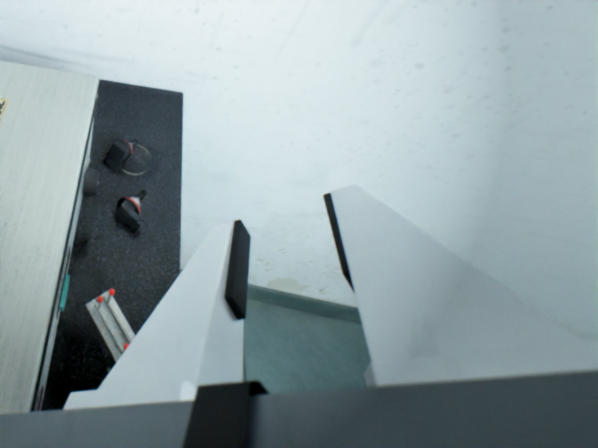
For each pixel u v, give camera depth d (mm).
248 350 1181
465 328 52
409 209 785
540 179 656
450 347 51
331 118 656
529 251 801
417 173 707
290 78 615
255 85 640
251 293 1234
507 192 694
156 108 655
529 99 553
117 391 71
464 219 772
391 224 79
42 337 283
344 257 81
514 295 53
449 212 766
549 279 857
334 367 1155
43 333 285
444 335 53
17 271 312
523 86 541
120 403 68
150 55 641
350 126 660
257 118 692
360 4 506
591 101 536
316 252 985
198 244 1091
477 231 790
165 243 511
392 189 753
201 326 80
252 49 591
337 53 565
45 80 445
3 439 56
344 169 740
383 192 765
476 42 510
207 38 594
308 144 712
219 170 825
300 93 632
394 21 513
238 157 781
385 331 58
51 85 440
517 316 50
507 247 807
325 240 936
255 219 934
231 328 85
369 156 702
